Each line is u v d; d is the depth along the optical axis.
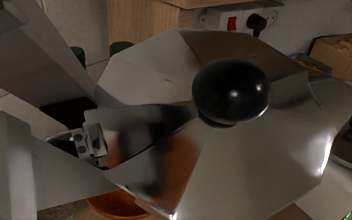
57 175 0.090
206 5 0.282
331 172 0.384
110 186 0.137
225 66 0.091
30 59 0.093
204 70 0.095
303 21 0.609
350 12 0.674
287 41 0.652
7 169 0.061
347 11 0.663
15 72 0.100
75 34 0.430
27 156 0.068
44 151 0.084
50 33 0.094
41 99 0.125
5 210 0.060
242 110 0.095
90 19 0.418
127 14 0.368
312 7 0.578
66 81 0.112
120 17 0.384
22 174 0.065
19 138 0.065
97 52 0.482
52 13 0.379
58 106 0.130
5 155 0.061
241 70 0.089
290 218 0.481
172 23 0.320
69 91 0.121
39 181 0.080
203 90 0.096
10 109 0.490
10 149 0.062
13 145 0.063
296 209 0.490
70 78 0.110
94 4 0.397
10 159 0.062
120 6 0.366
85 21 0.418
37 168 0.080
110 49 0.354
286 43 0.657
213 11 0.446
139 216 0.431
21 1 0.068
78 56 0.348
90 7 0.399
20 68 0.098
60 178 0.092
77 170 0.104
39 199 0.079
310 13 0.594
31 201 0.067
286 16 0.566
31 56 0.091
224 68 0.090
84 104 0.131
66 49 0.106
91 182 0.116
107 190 0.132
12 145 0.063
